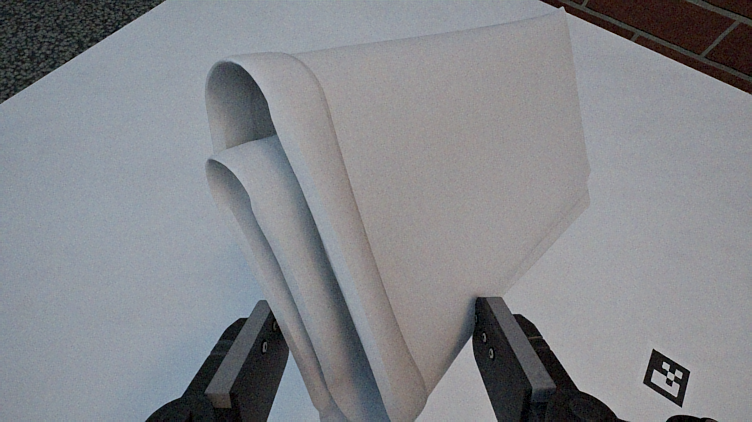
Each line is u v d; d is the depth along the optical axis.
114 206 0.331
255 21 0.452
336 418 0.106
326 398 0.105
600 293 0.323
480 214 0.122
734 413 0.286
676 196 0.374
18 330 0.281
